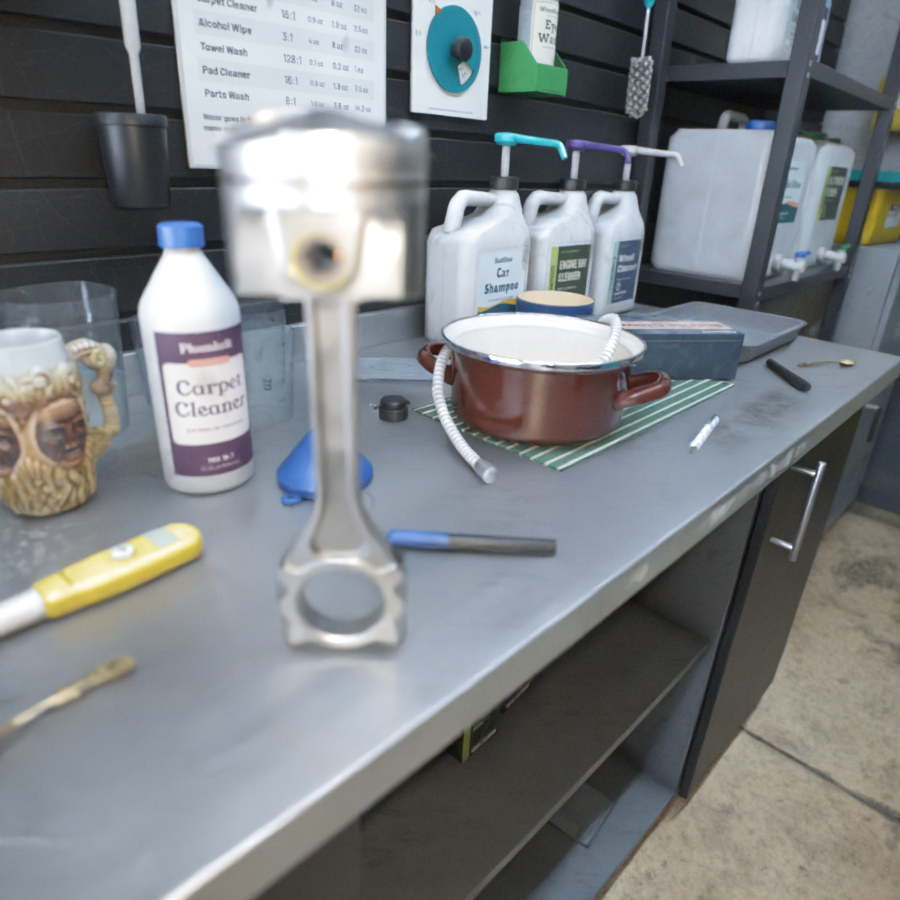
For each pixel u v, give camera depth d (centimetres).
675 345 92.0
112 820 29.2
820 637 180.0
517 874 105.4
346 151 25.0
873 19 202.8
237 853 28.2
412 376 89.8
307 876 39.4
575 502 59.4
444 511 56.9
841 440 116.2
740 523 97.1
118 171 66.9
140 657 38.9
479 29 100.7
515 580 47.9
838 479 126.8
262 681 37.6
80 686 35.5
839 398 91.2
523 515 56.8
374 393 84.5
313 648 40.3
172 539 47.1
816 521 124.0
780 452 72.4
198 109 75.1
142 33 70.3
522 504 58.6
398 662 39.5
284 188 25.3
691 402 85.7
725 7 151.9
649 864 118.5
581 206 117.8
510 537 50.9
